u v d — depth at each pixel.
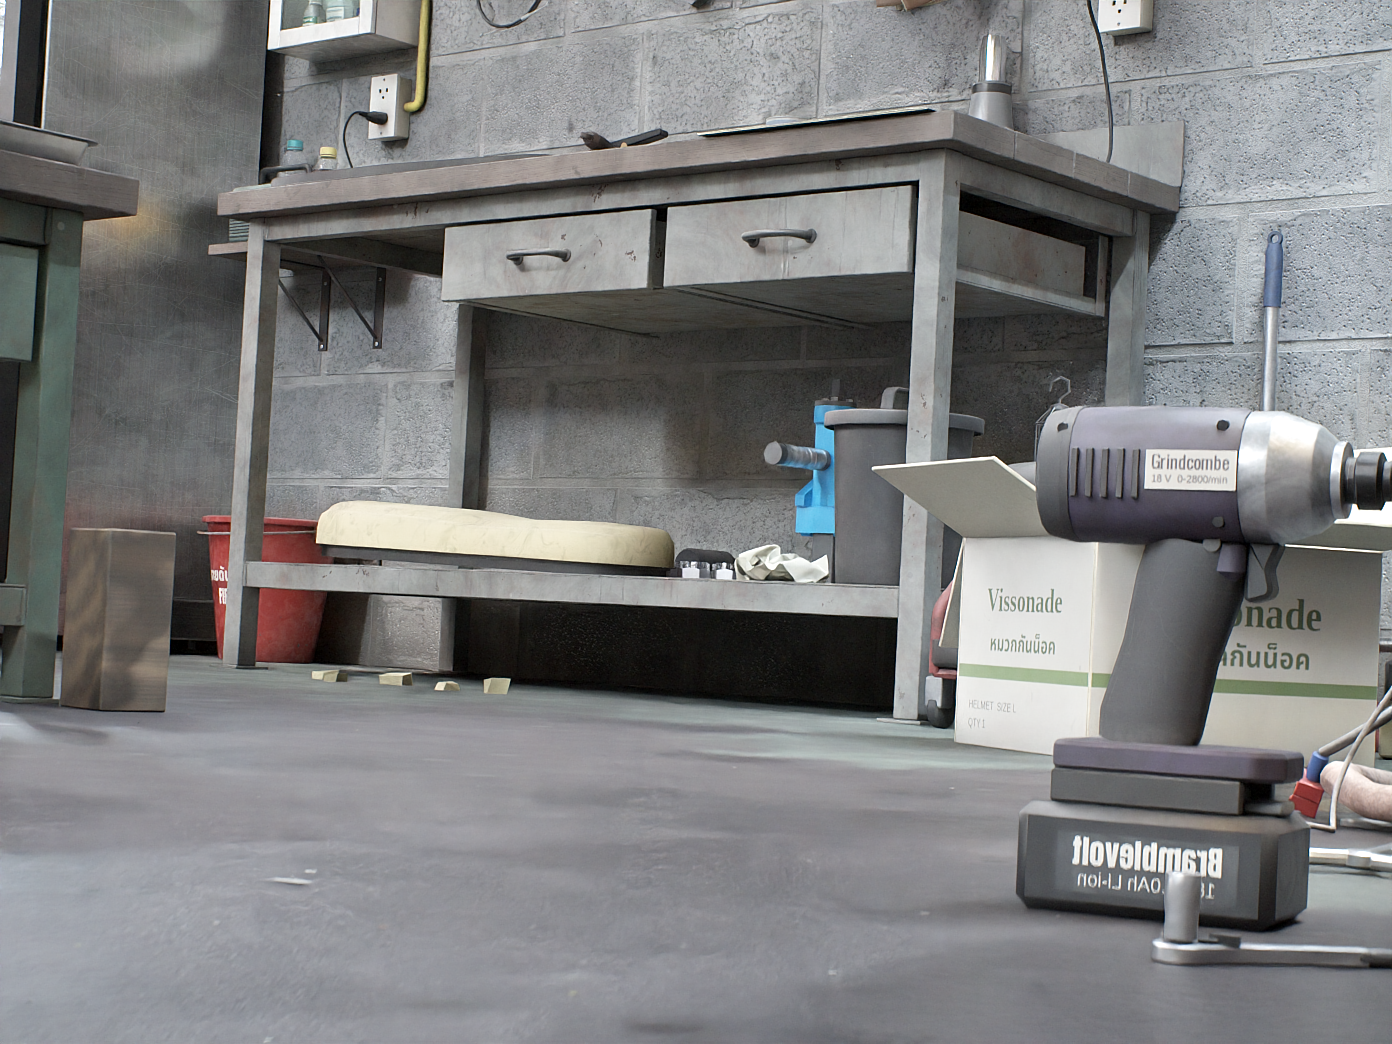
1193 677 1.074
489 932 0.903
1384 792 1.647
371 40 4.690
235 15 4.862
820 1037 0.710
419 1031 0.685
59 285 2.519
